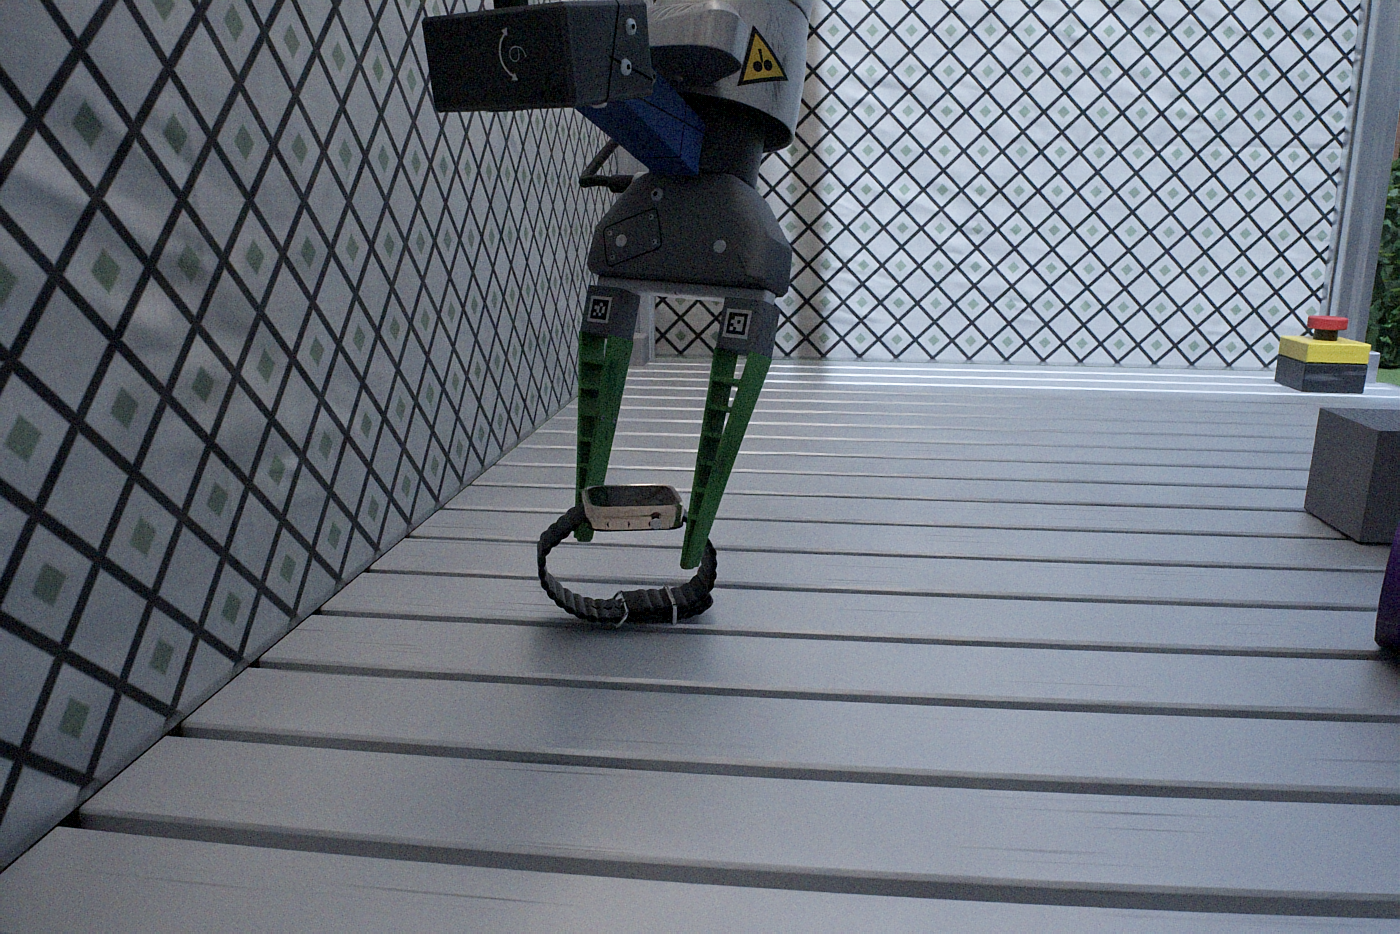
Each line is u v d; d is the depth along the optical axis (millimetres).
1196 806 306
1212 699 375
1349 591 483
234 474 389
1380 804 314
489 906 262
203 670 370
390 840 291
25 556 280
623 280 452
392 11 521
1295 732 350
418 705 371
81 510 303
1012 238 1179
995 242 1182
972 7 1118
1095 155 1144
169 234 342
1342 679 390
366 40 491
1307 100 1104
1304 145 1116
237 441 390
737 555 536
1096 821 299
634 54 333
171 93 339
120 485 321
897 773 329
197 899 262
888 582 497
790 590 495
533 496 645
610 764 340
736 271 409
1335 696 376
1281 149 1120
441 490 621
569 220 939
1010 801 310
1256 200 1137
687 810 306
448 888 269
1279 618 451
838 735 351
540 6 305
